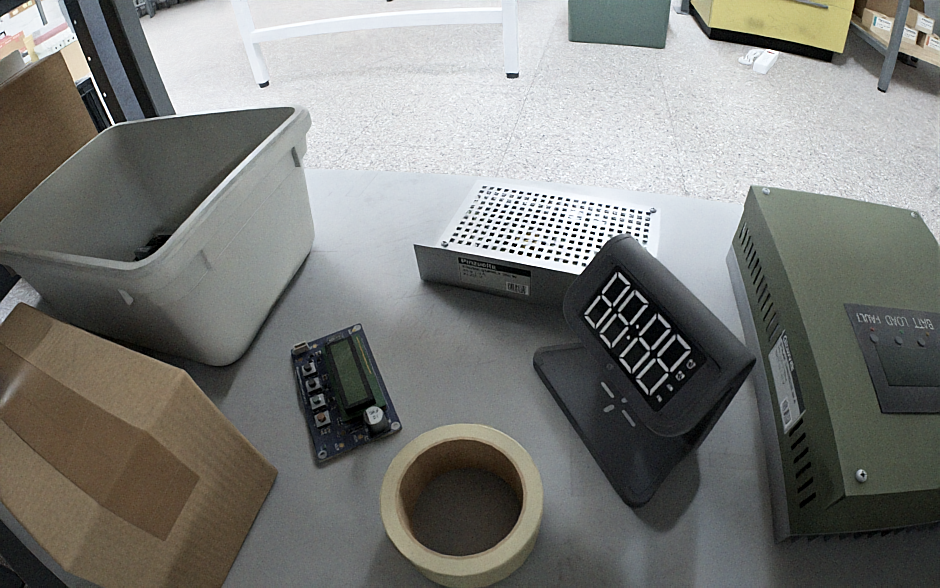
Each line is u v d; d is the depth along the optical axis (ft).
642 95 4.071
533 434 1.117
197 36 8.874
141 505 0.662
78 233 1.526
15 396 0.732
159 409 0.709
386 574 0.904
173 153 1.633
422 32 6.115
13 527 0.929
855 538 0.785
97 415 0.697
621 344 0.930
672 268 1.466
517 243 1.369
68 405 0.714
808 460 0.781
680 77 4.385
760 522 0.879
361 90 4.676
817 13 4.454
